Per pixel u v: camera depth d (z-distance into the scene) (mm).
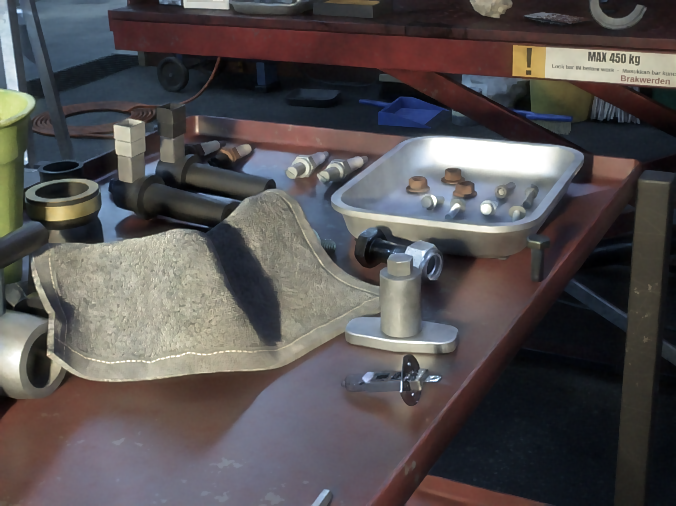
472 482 1820
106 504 440
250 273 596
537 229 688
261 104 4315
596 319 2382
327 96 4362
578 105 3851
